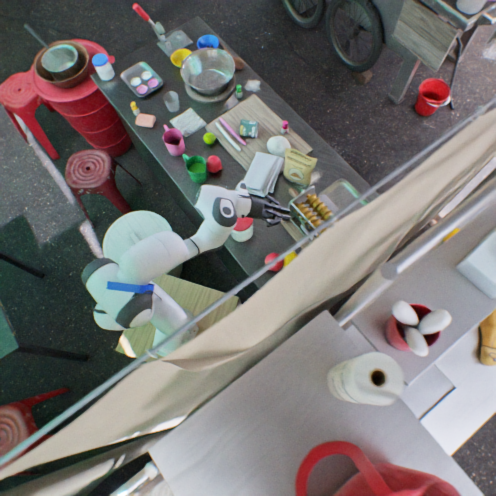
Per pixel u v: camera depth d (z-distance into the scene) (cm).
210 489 70.8
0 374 222.1
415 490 53.3
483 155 141.2
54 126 285.2
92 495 198.6
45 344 227.5
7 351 153.1
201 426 74.6
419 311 86.6
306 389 76.4
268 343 149.2
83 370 221.3
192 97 187.1
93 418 65.1
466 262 90.1
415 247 61.8
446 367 134.9
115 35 316.7
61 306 235.5
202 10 323.7
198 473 71.8
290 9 309.0
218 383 134.6
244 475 71.4
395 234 118.9
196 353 58.0
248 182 160.2
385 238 113.0
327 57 300.3
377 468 65.1
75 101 208.8
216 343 60.6
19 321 233.0
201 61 190.1
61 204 261.2
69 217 257.4
